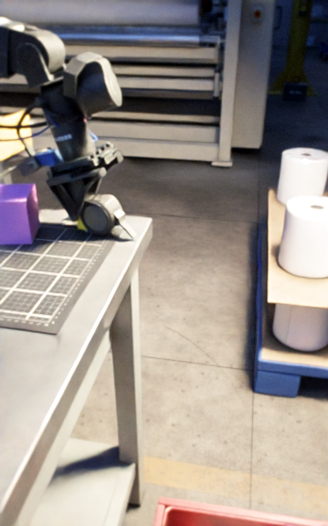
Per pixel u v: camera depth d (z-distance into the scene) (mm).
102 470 1085
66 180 709
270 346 1518
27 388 474
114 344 924
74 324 569
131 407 1007
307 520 881
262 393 1542
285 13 13583
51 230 795
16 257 711
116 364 951
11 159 1630
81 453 1125
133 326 894
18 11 3646
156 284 2133
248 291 2085
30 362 508
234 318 1907
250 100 3605
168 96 3823
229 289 2099
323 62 10085
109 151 721
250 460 1316
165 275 2204
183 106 3915
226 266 2282
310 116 5296
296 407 1489
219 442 1369
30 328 557
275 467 1297
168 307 1973
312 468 1294
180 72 3506
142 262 2313
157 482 1254
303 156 1917
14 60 644
